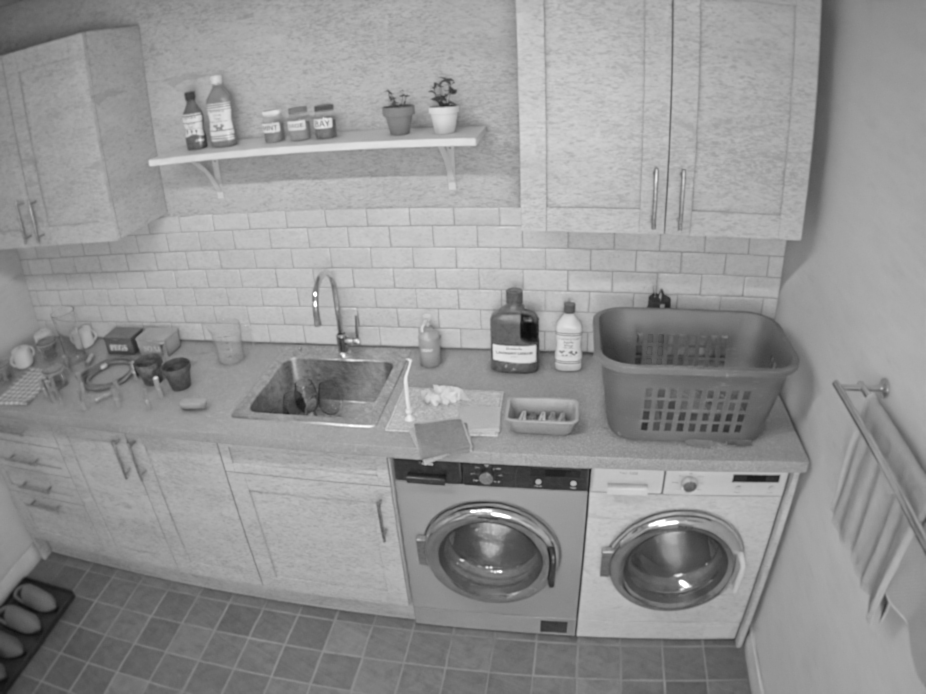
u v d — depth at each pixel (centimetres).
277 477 205.7
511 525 197.5
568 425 184.5
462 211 214.0
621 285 217.7
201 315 249.3
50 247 245.6
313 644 228.3
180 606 243.0
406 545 215.3
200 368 234.4
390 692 209.2
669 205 170.8
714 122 158.9
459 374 222.4
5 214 204.7
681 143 162.4
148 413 207.2
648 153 165.1
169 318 252.5
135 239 237.6
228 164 218.5
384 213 218.4
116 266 244.8
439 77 181.4
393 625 236.6
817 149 168.7
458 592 216.2
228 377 227.4
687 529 188.8
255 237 229.6
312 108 205.1
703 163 164.6
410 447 186.3
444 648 226.2
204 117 211.2
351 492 203.4
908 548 98.2
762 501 185.6
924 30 101.2
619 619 218.6
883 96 123.2
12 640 209.4
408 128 190.7
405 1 184.7
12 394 220.6
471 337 235.8
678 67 153.2
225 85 204.7
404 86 197.8
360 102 202.1
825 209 165.3
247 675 214.2
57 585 248.2
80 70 174.4
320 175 216.0
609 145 166.6
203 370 232.9
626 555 197.3
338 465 199.9
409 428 192.3
